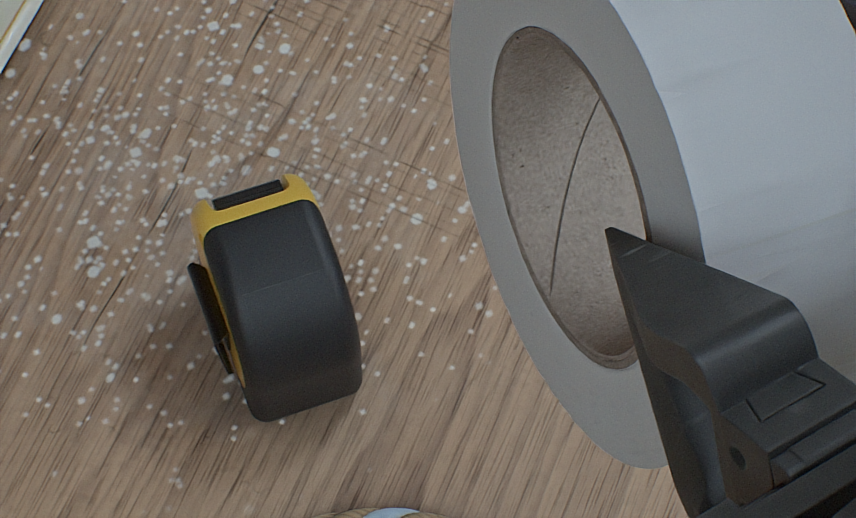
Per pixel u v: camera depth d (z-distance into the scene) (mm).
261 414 766
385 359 791
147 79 853
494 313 800
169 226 821
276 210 738
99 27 866
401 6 868
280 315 728
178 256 814
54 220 823
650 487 765
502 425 778
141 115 845
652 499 763
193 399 785
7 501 767
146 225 821
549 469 769
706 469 369
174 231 820
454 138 837
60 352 795
